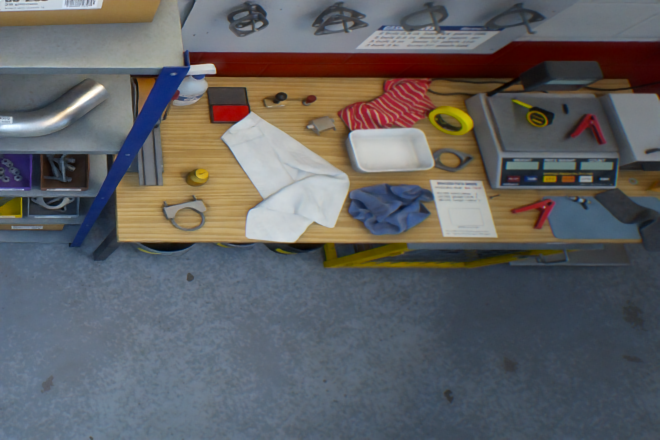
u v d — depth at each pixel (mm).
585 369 2601
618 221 1938
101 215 2839
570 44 1908
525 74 1778
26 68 977
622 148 1935
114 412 2515
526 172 1941
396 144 2033
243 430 2494
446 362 2605
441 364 2602
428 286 2729
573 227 1929
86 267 2745
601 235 1920
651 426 2518
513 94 2021
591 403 2549
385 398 2547
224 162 2005
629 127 1934
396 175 1994
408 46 1879
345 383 2568
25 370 2574
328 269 2754
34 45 989
